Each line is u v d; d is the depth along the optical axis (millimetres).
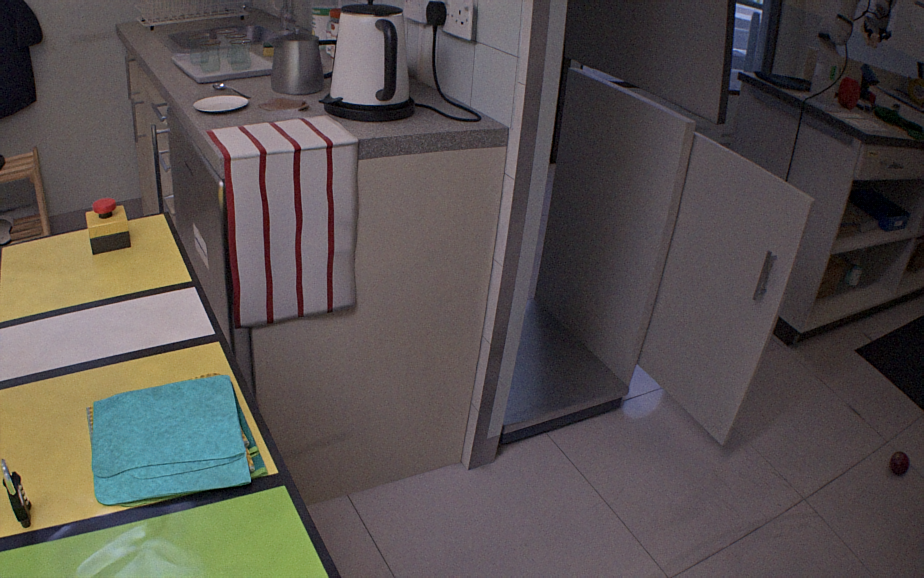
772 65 3816
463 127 1289
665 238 1755
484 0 1240
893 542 1542
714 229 1613
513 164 1330
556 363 2048
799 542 1585
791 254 1389
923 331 2460
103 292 1062
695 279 1726
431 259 1429
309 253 1307
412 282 1447
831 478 1766
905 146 1846
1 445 789
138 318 1004
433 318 1526
